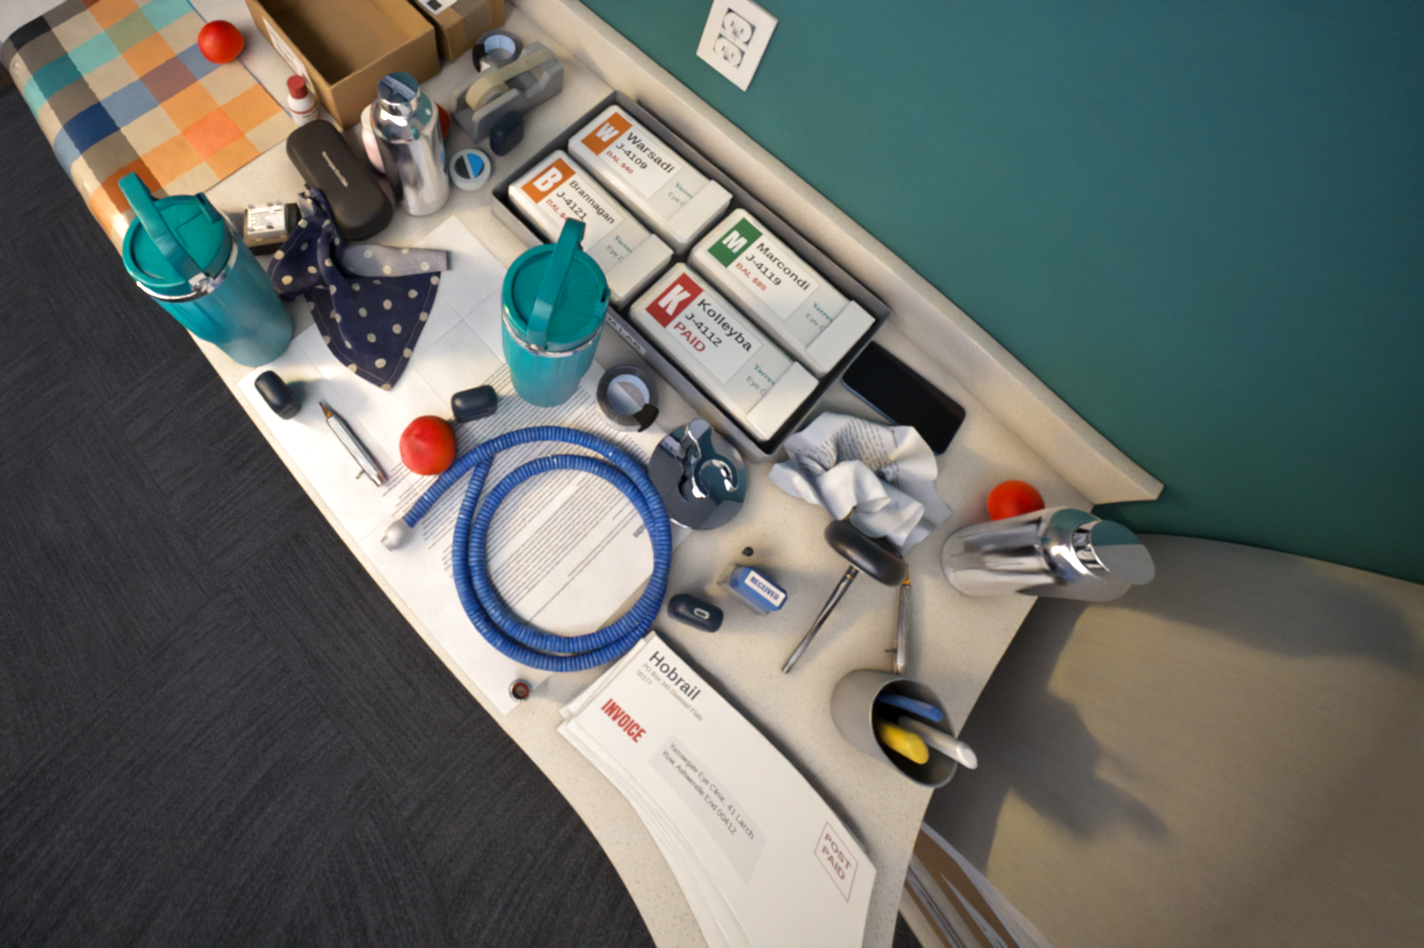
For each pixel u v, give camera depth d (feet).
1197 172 1.615
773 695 2.180
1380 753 1.828
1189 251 1.739
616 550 2.395
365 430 2.559
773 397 2.472
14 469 5.128
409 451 2.389
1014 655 2.487
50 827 4.252
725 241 2.758
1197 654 2.072
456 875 4.112
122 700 4.465
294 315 2.754
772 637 2.268
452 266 2.858
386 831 4.188
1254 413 1.901
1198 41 1.460
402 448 2.417
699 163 2.967
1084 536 1.793
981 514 2.448
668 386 2.659
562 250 1.841
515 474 2.456
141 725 4.406
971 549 2.203
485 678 2.199
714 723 2.091
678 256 2.889
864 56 2.224
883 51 2.159
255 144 3.100
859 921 1.920
